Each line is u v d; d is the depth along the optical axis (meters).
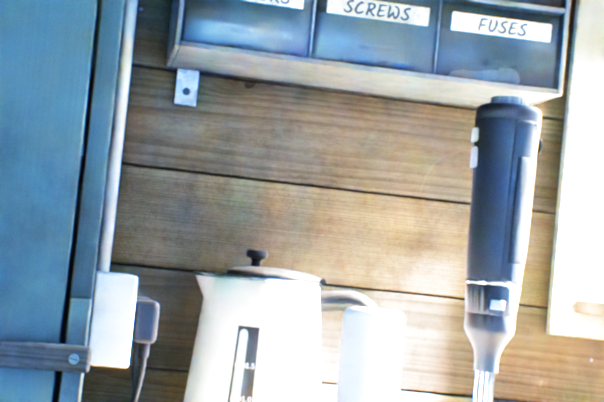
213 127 1.456
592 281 1.505
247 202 1.459
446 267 1.499
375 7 1.342
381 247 1.486
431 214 1.499
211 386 1.260
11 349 1.000
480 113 1.081
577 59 1.514
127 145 1.437
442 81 1.357
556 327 1.494
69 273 1.402
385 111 1.494
